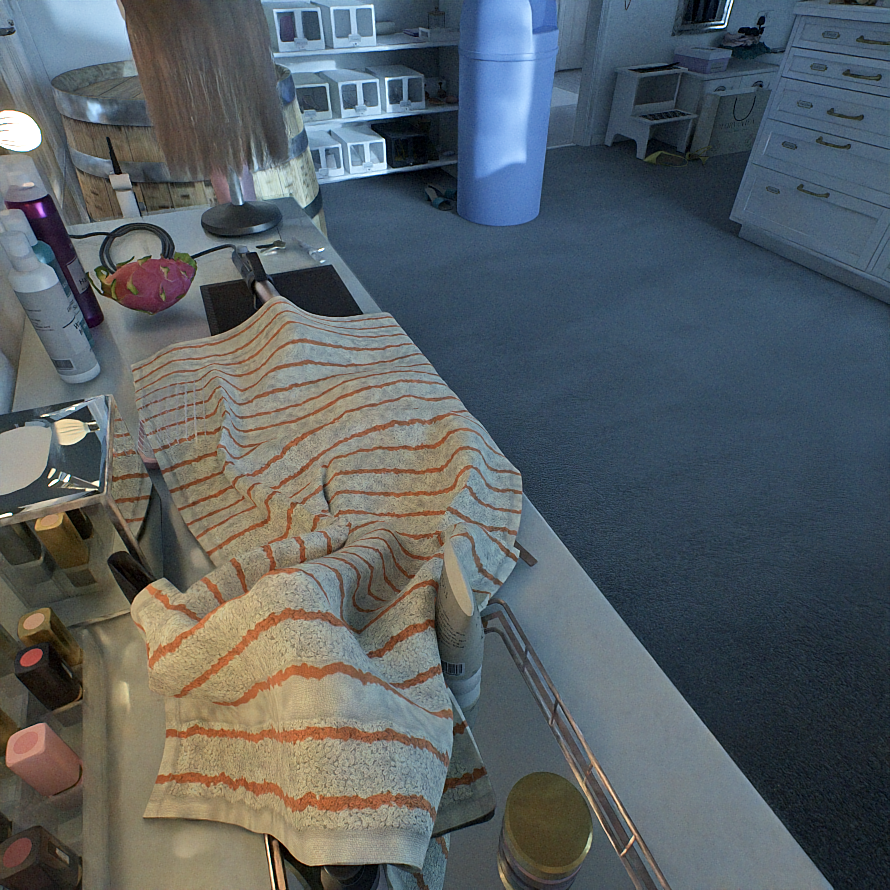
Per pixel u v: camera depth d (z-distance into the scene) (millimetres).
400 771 270
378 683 298
